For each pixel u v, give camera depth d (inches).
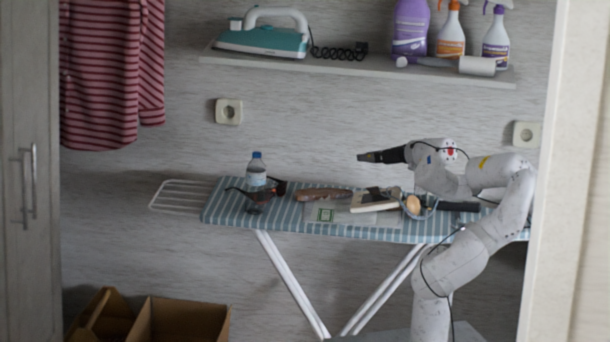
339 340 131.11
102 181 158.18
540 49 147.22
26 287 128.25
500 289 157.74
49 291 137.87
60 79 148.17
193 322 161.77
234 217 140.52
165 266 161.21
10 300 123.27
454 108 150.62
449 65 142.20
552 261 60.46
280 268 147.64
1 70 114.95
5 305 122.79
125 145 147.48
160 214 158.88
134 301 163.32
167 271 161.41
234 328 163.17
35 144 121.61
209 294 161.90
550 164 58.87
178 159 156.20
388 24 148.04
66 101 148.45
